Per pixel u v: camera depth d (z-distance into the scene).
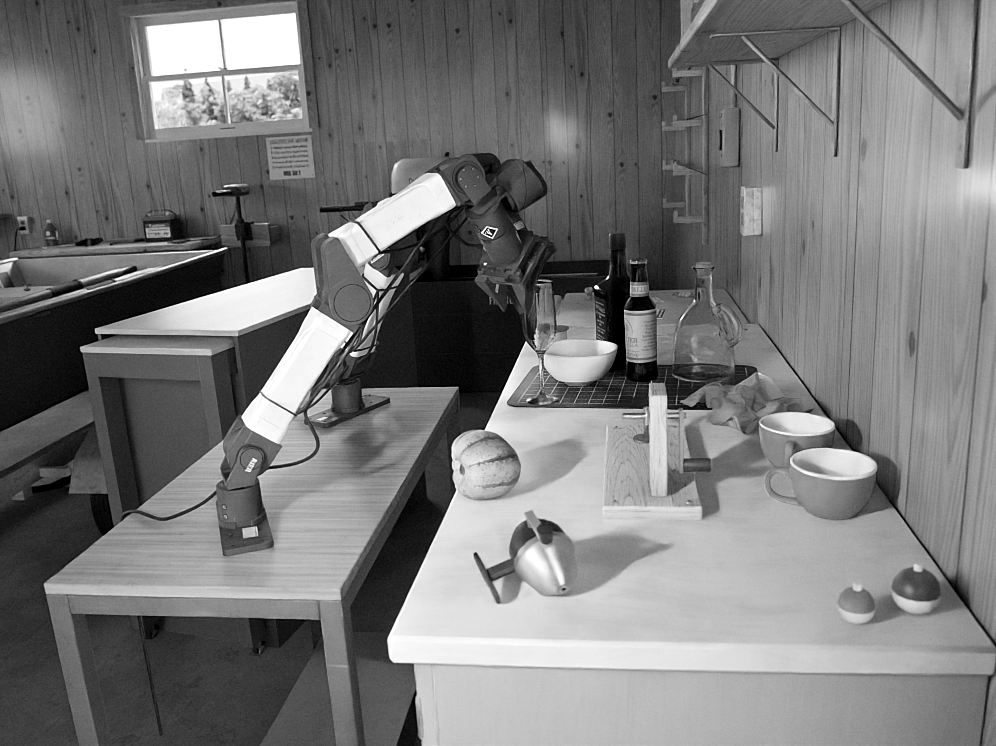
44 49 5.547
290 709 1.764
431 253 5.036
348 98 5.376
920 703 0.803
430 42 5.226
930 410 0.944
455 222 5.487
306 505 1.362
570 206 5.368
